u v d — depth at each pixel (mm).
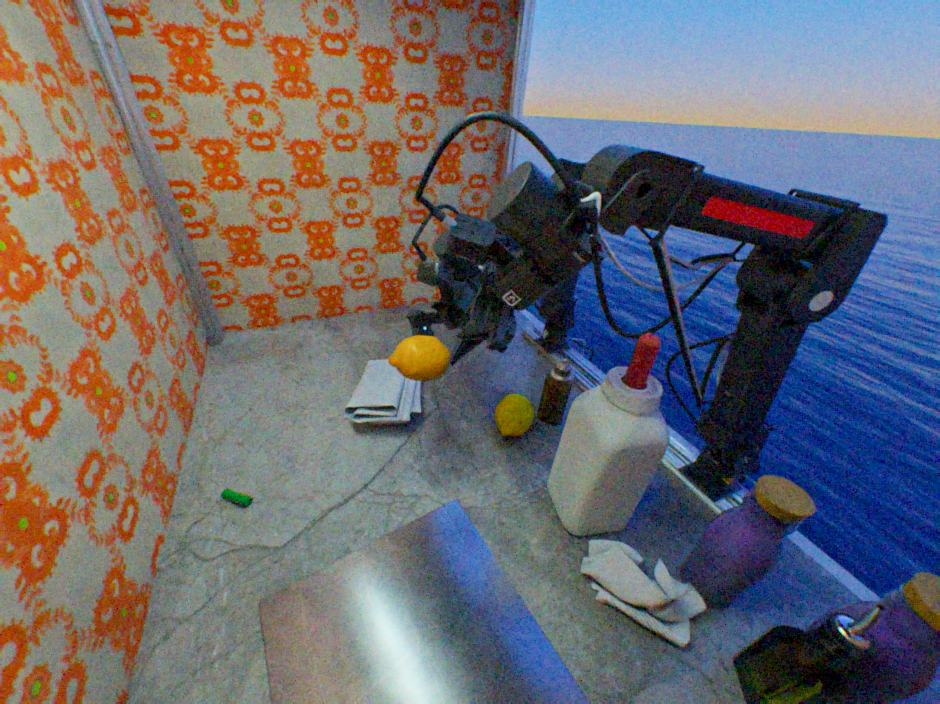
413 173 964
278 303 1003
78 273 452
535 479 637
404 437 705
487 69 904
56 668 309
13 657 275
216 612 453
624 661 429
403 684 398
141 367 561
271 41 724
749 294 441
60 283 415
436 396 808
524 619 454
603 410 453
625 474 470
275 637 428
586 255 343
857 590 509
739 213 339
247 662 414
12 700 268
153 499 518
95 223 514
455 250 380
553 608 472
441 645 428
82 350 429
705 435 570
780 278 396
